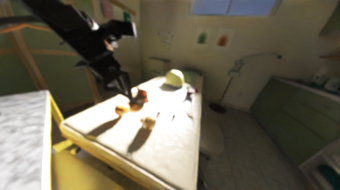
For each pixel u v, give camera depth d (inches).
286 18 55.53
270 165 42.33
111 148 14.29
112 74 6.51
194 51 78.89
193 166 13.65
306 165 38.07
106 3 55.02
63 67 41.66
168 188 11.36
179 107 26.66
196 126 20.93
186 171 12.93
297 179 38.71
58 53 39.00
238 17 62.17
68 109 53.77
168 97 31.19
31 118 16.49
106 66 5.28
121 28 7.03
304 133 40.55
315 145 36.18
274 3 57.05
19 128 14.61
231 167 38.87
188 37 76.56
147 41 90.53
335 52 50.66
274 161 44.36
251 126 65.05
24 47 33.75
